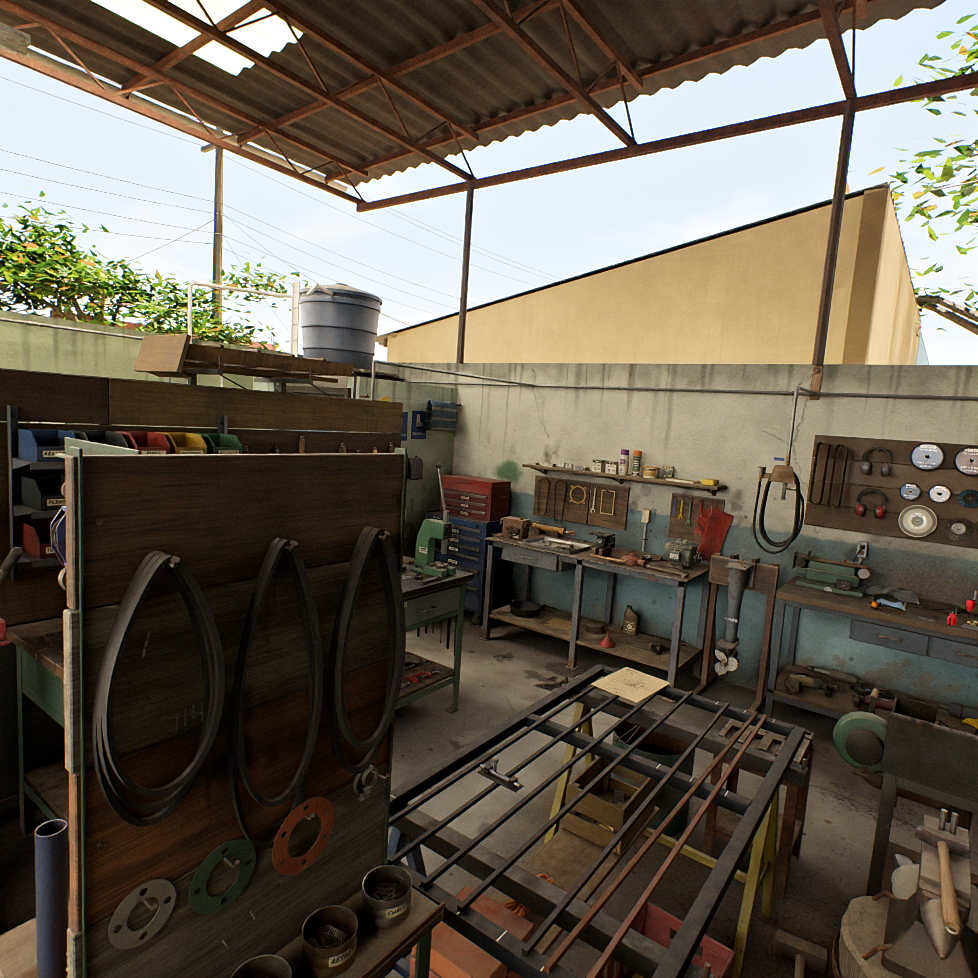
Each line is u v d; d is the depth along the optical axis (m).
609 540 4.727
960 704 3.675
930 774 2.013
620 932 1.288
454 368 6.076
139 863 0.859
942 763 1.992
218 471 0.881
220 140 5.338
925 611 3.603
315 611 1.015
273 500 0.959
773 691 3.895
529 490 5.635
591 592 5.316
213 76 5.056
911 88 3.761
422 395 5.681
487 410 5.866
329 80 5.061
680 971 1.227
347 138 6.101
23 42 2.832
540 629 4.877
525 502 5.667
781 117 4.188
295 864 1.061
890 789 2.121
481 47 4.597
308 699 1.063
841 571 3.885
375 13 4.255
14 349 4.424
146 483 0.803
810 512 4.260
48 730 2.673
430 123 5.724
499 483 5.524
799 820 2.747
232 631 0.930
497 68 4.867
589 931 1.370
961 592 3.808
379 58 4.737
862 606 3.617
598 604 5.283
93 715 0.782
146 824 0.845
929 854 1.666
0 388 2.369
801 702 3.802
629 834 2.290
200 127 5.857
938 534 3.843
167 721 0.866
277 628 0.994
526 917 1.927
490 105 5.422
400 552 1.196
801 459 4.296
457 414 6.085
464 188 5.794
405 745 3.461
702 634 4.678
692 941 1.294
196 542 0.868
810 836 2.911
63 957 0.988
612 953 1.246
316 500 1.025
